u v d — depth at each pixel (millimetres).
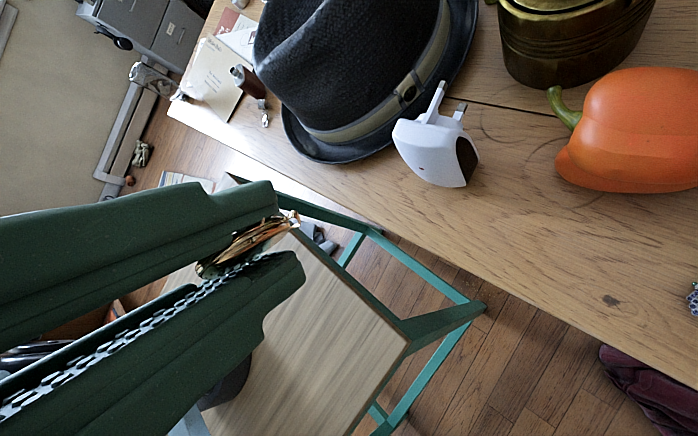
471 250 260
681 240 192
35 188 2215
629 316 199
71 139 2252
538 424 792
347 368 362
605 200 217
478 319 915
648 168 162
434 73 309
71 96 2158
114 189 2574
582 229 221
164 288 619
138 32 1873
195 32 2096
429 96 307
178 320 56
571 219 226
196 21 2074
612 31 191
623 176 174
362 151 339
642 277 199
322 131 338
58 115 2148
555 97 211
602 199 218
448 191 280
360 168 340
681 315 186
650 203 204
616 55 215
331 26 239
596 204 219
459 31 303
